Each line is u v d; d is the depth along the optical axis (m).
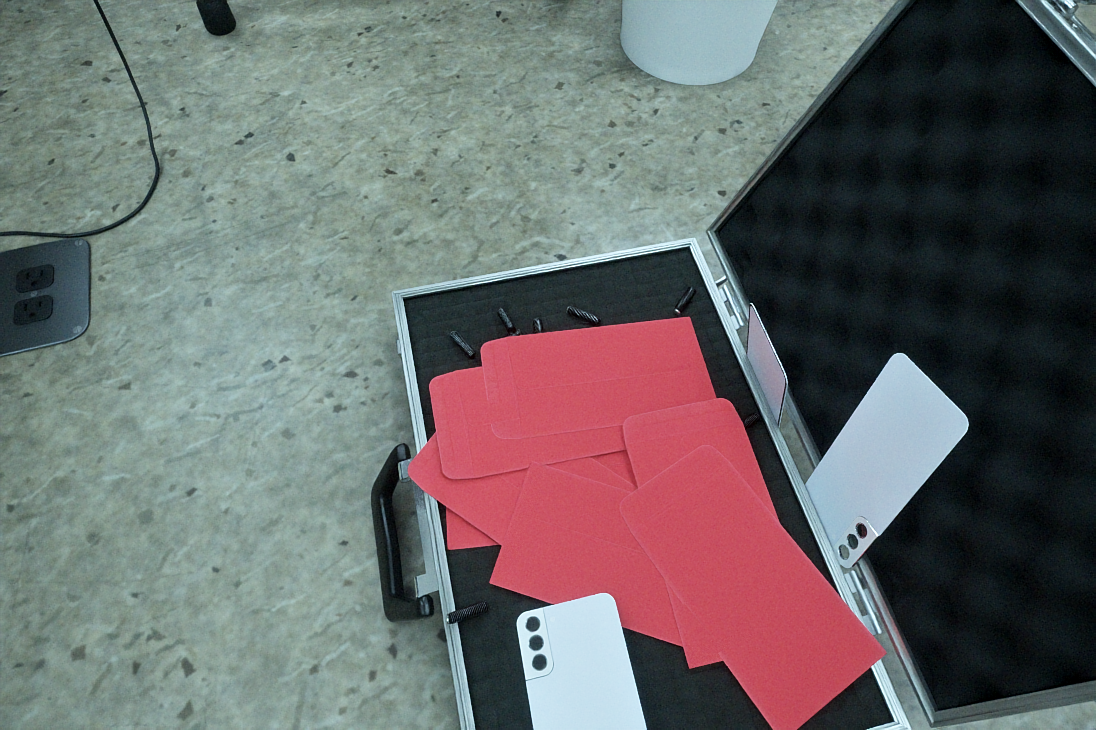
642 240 0.724
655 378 0.574
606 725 0.438
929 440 0.431
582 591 0.488
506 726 0.450
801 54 0.879
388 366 0.643
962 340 0.431
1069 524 0.379
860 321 0.497
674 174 0.771
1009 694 0.405
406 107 0.816
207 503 0.575
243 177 0.755
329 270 0.696
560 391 0.562
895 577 0.486
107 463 0.591
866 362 0.496
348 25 0.888
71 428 0.606
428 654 0.522
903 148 0.472
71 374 0.632
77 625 0.527
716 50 0.802
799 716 0.452
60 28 0.873
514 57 0.864
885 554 0.481
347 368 0.641
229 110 0.807
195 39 0.868
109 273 0.689
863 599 0.487
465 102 0.822
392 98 0.823
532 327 0.602
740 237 0.612
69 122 0.791
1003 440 0.412
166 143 0.778
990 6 0.427
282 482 0.586
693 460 0.529
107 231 0.715
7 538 0.558
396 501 0.580
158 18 0.887
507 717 0.453
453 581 0.495
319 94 0.823
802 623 0.477
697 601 0.484
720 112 0.823
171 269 0.693
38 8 0.892
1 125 0.787
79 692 0.504
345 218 0.730
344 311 0.672
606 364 0.577
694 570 0.493
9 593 0.537
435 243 0.716
